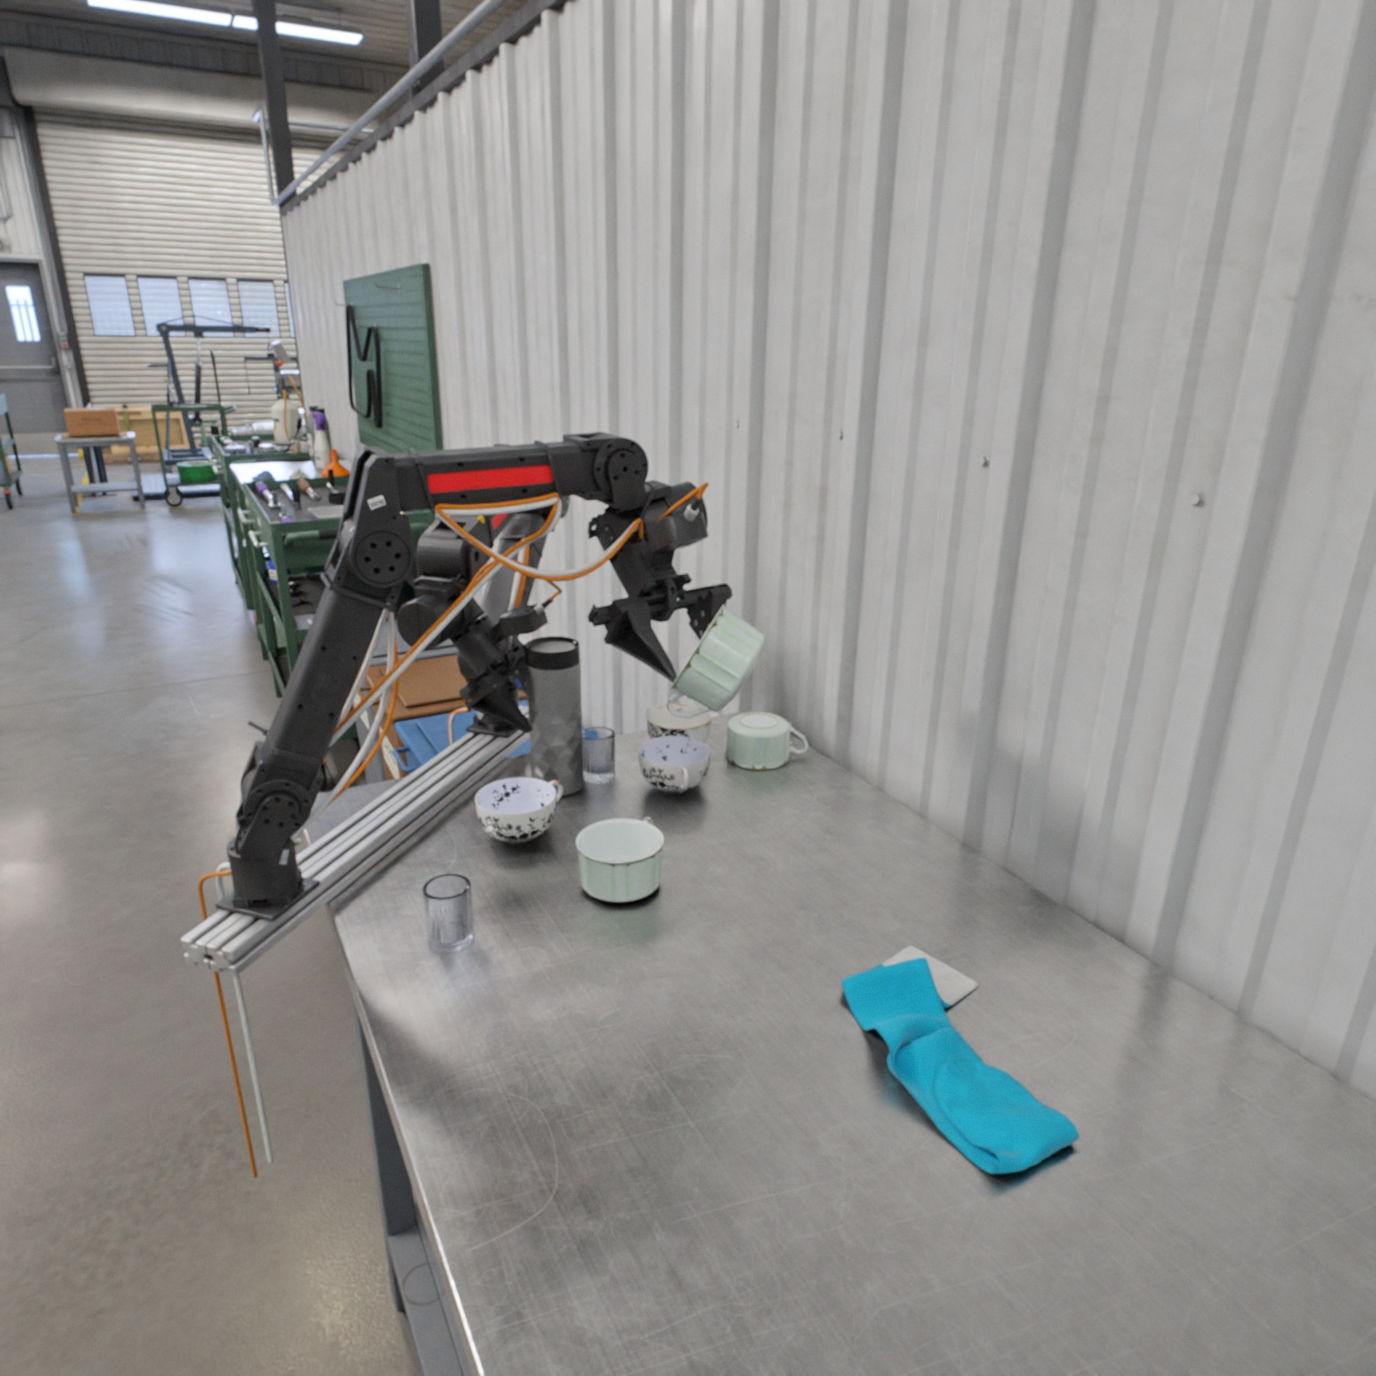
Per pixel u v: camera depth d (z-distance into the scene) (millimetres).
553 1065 785
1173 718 880
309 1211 1678
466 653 1209
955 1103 744
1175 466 858
